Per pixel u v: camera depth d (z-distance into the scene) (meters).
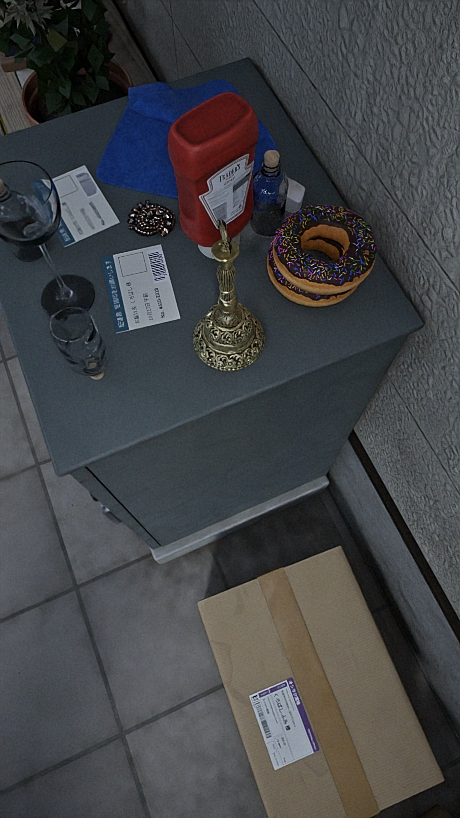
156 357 0.576
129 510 0.780
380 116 0.531
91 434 0.545
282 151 0.679
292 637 0.970
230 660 0.959
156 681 1.120
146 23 1.193
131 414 0.552
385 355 0.648
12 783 1.058
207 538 1.149
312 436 0.843
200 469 0.747
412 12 0.438
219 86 0.720
